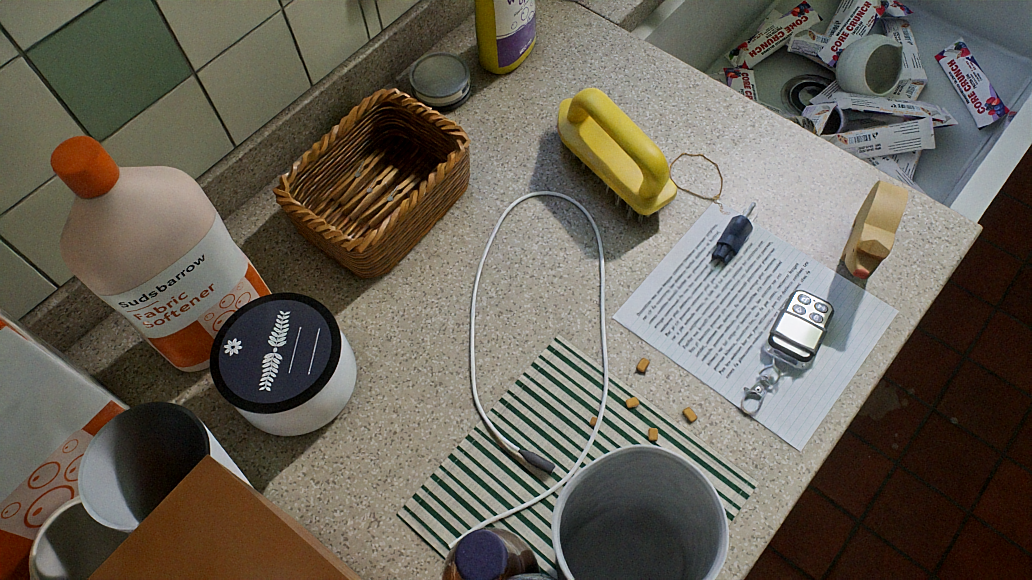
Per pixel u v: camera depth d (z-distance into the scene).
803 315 0.706
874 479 1.533
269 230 0.791
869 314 0.718
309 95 0.798
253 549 0.454
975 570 1.446
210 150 0.741
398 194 0.785
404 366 0.713
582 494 0.545
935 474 1.533
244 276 0.674
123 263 0.560
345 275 0.762
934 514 1.497
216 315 0.669
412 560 0.630
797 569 1.459
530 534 0.635
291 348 0.646
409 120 0.797
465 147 0.753
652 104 0.851
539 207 0.792
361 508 0.652
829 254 0.752
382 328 0.733
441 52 0.866
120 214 0.543
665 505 0.598
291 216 0.736
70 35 0.571
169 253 0.583
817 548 1.476
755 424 0.673
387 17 0.828
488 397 0.695
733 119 0.837
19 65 0.555
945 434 1.571
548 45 0.900
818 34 1.177
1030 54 1.178
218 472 0.477
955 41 1.178
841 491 1.525
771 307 0.726
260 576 0.447
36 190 0.623
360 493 0.658
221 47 0.682
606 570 0.616
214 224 0.610
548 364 0.707
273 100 0.768
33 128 0.590
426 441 0.678
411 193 0.724
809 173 0.798
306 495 0.659
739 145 0.819
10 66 0.550
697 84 0.863
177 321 0.641
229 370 0.639
